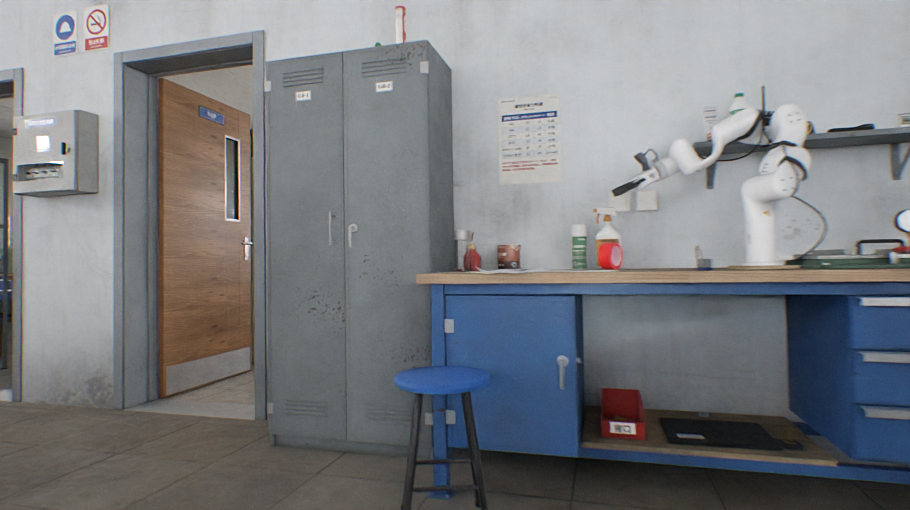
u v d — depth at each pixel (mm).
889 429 1536
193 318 3625
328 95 2386
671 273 1662
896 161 2110
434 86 2351
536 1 2522
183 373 3525
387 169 2300
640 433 1908
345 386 2334
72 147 3094
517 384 1832
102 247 3211
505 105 2550
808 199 2196
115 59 3198
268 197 2458
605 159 2421
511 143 2539
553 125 2486
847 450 1608
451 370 1760
